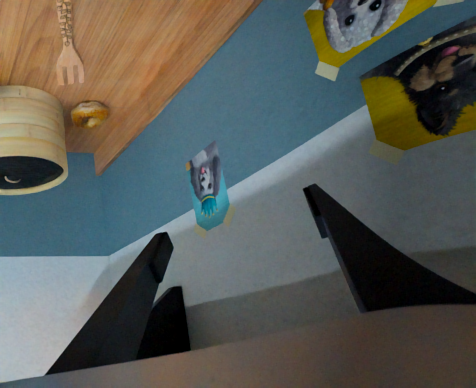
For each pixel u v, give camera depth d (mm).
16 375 1073
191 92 840
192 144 834
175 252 884
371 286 80
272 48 626
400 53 438
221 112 749
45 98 972
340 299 501
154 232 970
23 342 1101
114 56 874
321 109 538
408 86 430
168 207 914
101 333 117
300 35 570
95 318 128
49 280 1166
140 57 881
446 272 401
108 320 123
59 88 972
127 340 122
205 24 764
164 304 836
